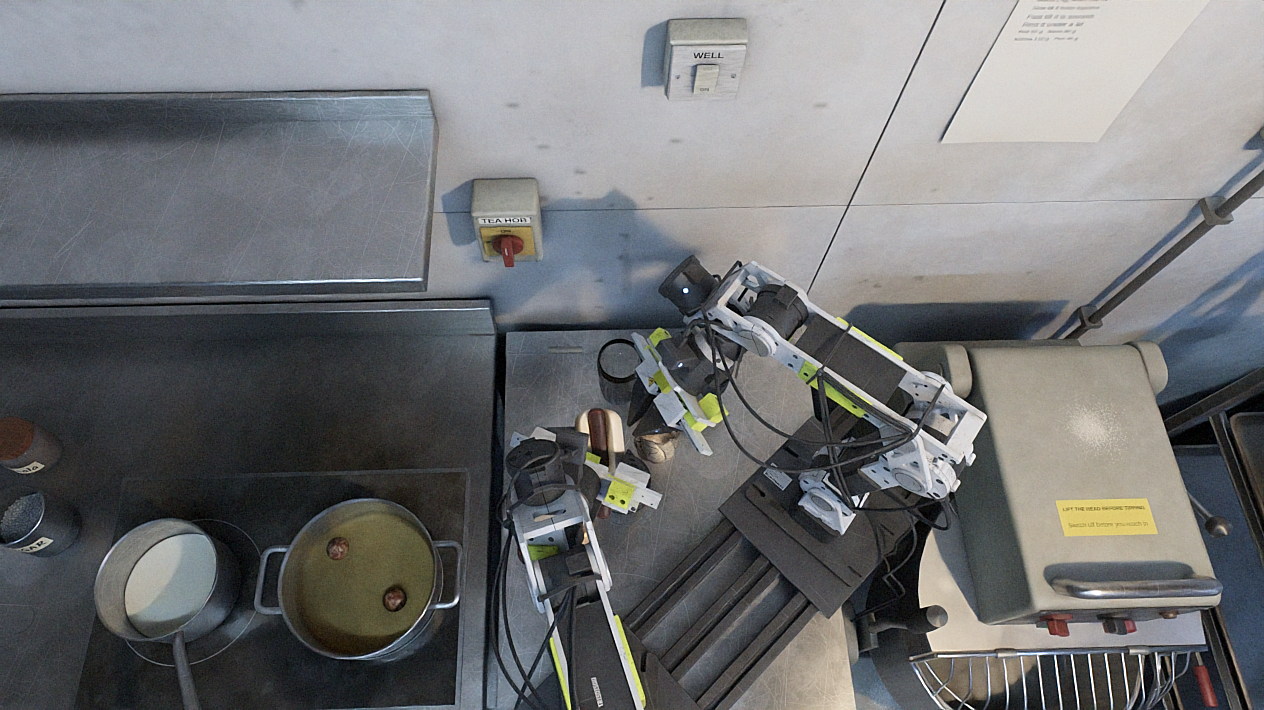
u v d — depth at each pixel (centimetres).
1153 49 95.9
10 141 98.7
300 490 138.4
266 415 144.7
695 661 120.0
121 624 122.1
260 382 147.3
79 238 93.2
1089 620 122.2
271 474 139.7
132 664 126.6
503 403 175.4
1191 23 92.8
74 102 96.7
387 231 94.2
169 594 127.1
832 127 106.9
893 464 93.1
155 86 96.6
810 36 92.7
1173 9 90.6
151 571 128.5
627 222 125.3
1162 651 124.8
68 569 133.1
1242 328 167.1
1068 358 125.7
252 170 97.6
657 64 95.8
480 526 136.9
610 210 122.4
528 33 91.0
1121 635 126.0
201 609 119.2
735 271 97.6
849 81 99.3
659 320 155.7
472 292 143.7
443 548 134.7
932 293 149.3
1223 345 174.6
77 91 97.0
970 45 94.7
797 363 91.1
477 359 149.8
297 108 98.6
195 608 126.3
